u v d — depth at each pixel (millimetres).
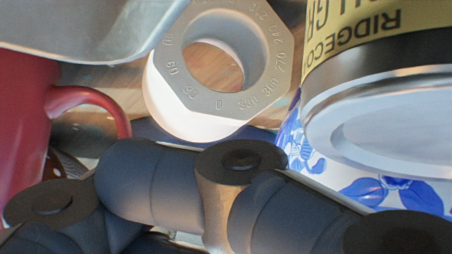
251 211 97
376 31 134
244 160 106
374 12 136
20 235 109
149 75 208
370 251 82
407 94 128
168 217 110
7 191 244
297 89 258
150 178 110
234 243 101
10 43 151
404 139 166
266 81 196
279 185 99
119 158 114
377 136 166
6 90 248
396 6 132
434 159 181
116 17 154
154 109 218
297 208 93
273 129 342
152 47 143
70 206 117
